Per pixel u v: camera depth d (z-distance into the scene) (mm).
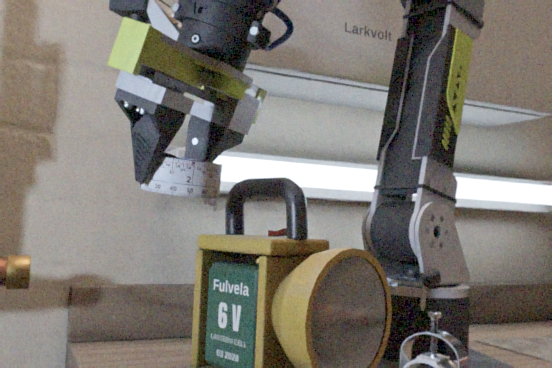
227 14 416
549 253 958
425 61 573
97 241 657
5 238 617
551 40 804
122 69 367
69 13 653
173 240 693
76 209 648
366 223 566
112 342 633
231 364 489
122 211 670
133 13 471
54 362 633
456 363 506
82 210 651
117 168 669
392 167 568
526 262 936
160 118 395
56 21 646
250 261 528
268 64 620
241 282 487
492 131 915
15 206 622
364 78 671
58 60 646
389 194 563
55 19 646
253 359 473
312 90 712
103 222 660
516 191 823
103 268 658
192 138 488
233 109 475
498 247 911
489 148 911
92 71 661
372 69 676
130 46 366
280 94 742
